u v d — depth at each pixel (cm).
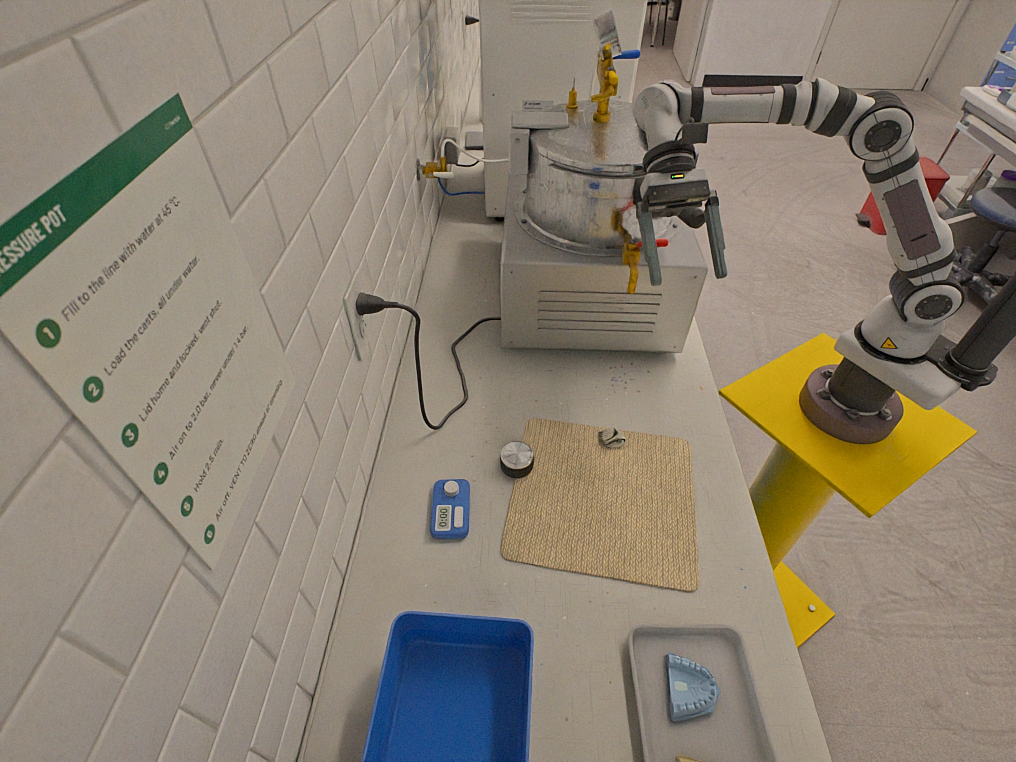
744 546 81.1
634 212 91.7
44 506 28.2
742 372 236.5
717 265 71.7
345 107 71.9
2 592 26.1
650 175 72.1
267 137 50.9
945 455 99.6
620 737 64.2
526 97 121.0
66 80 28.8
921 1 439.6
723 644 71.3
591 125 92.2
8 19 25.5
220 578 45.1
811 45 464.5
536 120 93.0
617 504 85.6
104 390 31.7
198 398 40.8
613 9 108.2
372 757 57.3
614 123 92.8
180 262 38.2
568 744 63.7
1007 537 182.4
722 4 446.0
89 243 30.2
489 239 140.2
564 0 107.2
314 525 65.5
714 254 72.3
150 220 35.1
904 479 95.9
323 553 68.8
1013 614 164.7
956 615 164.4
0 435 25.7
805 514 121.2
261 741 53.4
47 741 28.8
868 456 99.4
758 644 71.5
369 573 78.0
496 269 130.9
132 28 33.4
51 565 28.7
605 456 92.1
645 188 73.1
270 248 52.2
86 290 30.1
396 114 99.1
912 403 108.5
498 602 75.2
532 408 100.0
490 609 74.5
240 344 46.6
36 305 27.1
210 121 41.8
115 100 32.2
